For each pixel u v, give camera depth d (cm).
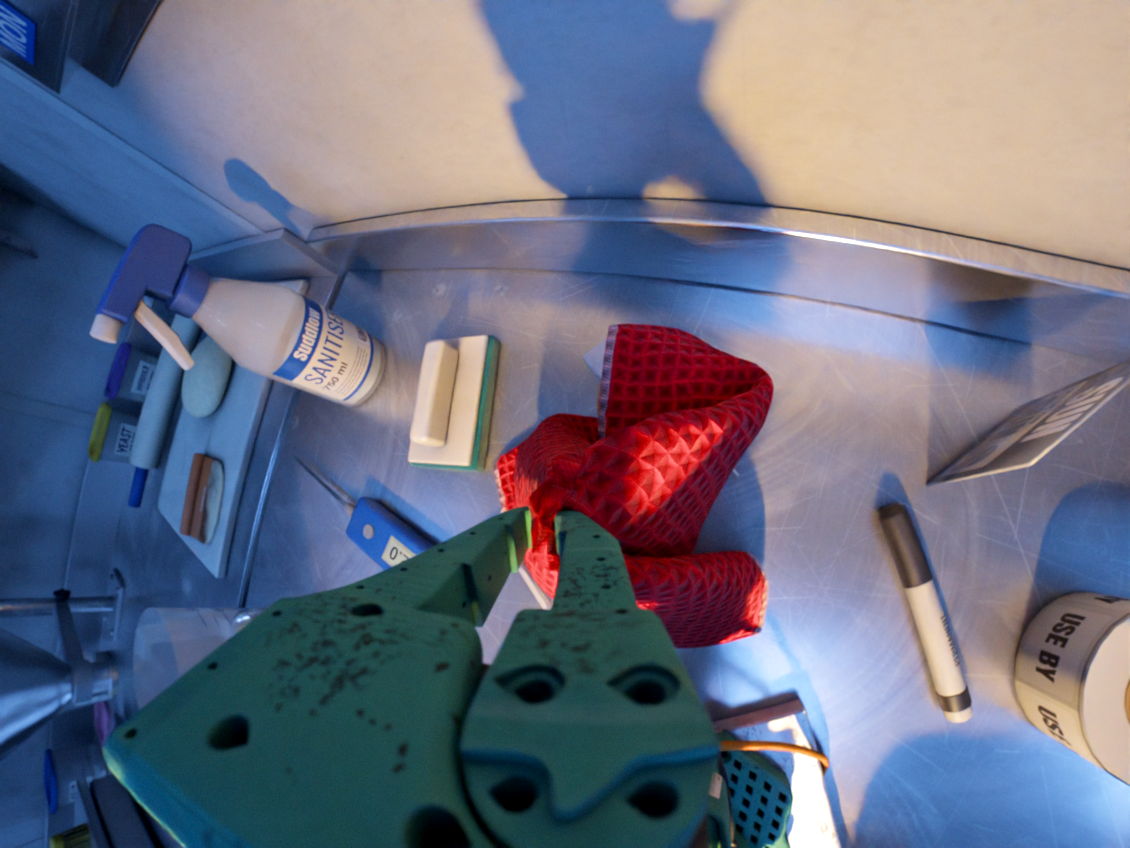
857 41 10.0
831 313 23.9
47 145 27.3
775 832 15.0
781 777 16.3
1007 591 15.7
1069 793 11.0
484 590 8.4
